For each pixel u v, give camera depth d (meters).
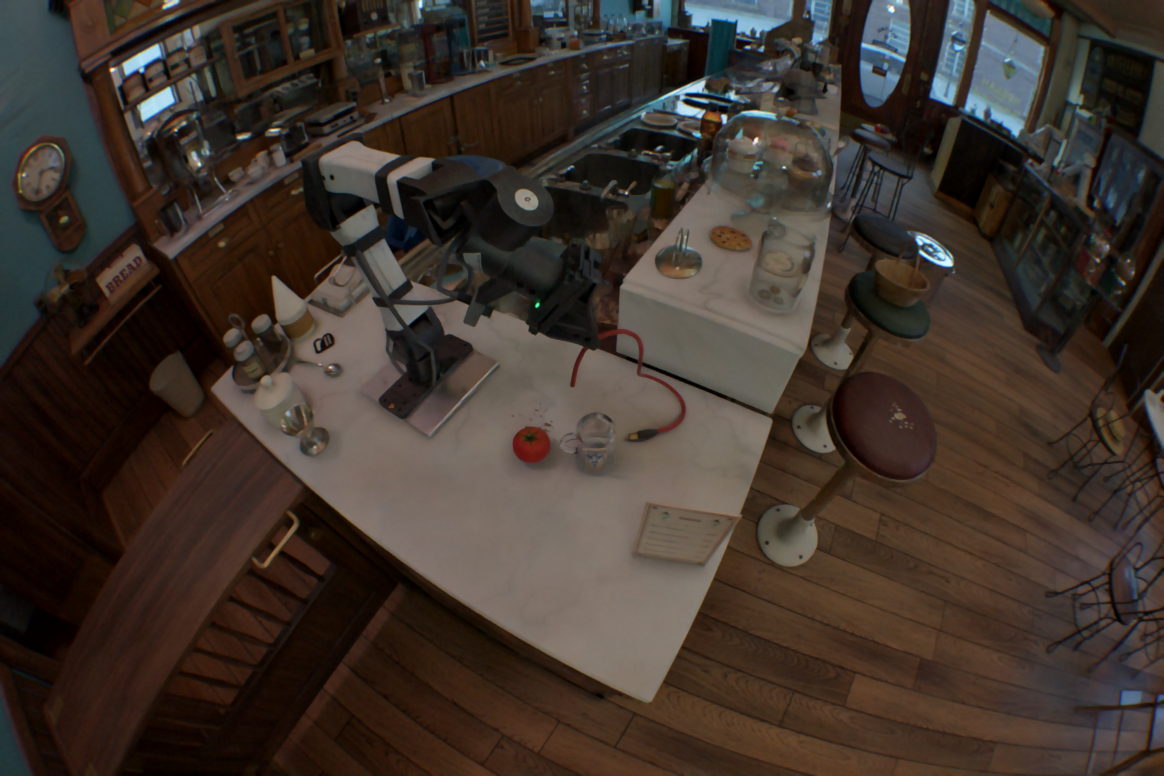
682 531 0.517
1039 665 0.951
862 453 0.890
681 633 0.540
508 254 0.444
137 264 1.407
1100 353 2.180
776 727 1.099
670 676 1.251
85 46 0.540
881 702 1.082
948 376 2.005
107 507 1.536
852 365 1.484
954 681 1.053
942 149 3.487
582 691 1.232
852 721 1.062
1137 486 1.318
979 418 1.814
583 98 3.764
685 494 0.671
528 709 1.194
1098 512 1.314
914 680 1.103
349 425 0.762
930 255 2.147
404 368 0.830
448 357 0.830
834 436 0.964
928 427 0.900
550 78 3.196
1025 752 0.713
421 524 0.646
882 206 3.304
